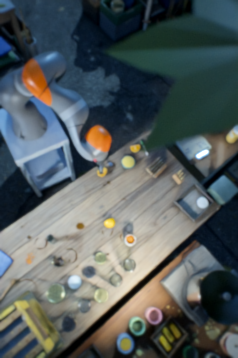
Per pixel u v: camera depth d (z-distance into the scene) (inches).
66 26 130.95
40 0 136.30
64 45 126.23
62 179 92.90
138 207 63.94
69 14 134.21
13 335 46.61
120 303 86.67
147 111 115.86
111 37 129.20
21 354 50.97
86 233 60.65
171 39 10.31
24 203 96.33
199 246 64.78
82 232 60.66
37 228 60.19
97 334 56.11
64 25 131.09
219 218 100.24
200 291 45.89
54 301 49.76
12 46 113.22
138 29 134.15
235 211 101.80
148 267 58.96
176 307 59.28
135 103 116.95
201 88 9.19
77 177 101.82
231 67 9.06
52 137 71.84
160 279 61.22
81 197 63.73
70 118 47.53
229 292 45.86
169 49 10.29
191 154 72.71
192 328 57.97
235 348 54.65
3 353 50.81
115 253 59.52
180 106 9.25
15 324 52.74
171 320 58.01
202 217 64.29
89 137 49.53
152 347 56.03
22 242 58.80
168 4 139.71
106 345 55.50
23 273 56.47
